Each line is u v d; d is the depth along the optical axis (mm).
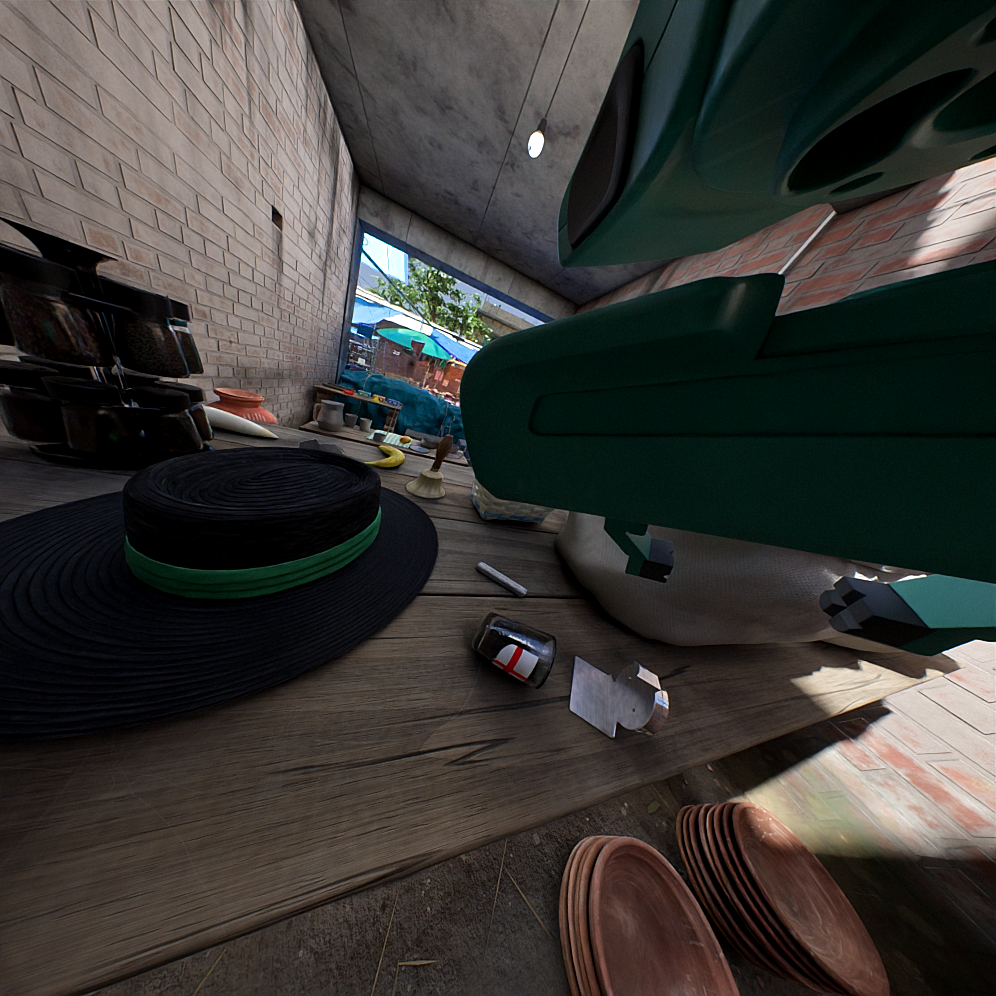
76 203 733
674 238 74
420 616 233
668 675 259
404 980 449
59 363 263
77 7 634
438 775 142
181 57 849
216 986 403
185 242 1042
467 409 78
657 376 51
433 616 237
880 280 960
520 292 2980
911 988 586
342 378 2949
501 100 1293
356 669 178
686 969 479
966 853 578
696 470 59
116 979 80
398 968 456
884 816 669
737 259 1493
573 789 155
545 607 295
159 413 281
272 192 1382
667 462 61
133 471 291
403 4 1070
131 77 757
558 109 1252
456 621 240
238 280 1347
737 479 56
